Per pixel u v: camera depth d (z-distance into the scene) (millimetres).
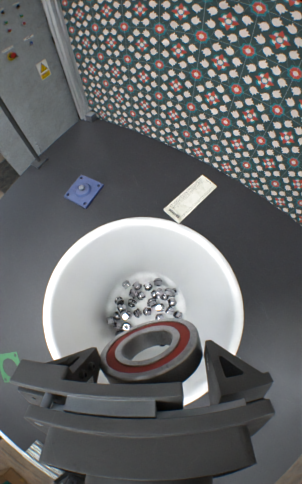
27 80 827
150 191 628
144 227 300
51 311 262
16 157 1106
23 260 577
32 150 625
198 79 384
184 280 441
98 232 291
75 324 326
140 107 592
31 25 540
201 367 261
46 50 778
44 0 216
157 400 65
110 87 564
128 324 483
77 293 342
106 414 59
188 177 640
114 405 64
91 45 408
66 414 57
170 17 244
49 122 1226
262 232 568
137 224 295
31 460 326
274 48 197
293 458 282
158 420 54
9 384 448
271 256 542
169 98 495
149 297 521
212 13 194
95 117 756
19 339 498
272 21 143
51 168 688
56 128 1330
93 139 723
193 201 610
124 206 615
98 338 395
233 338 236
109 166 670
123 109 643
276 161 453
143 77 465
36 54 741
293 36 145
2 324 513
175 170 651
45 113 1139
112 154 688
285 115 321
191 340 121
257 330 478
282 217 581
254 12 145
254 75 286
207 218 590
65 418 55
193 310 438
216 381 89
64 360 101
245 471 303
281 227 570
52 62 892
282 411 377
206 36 258
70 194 630
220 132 503
